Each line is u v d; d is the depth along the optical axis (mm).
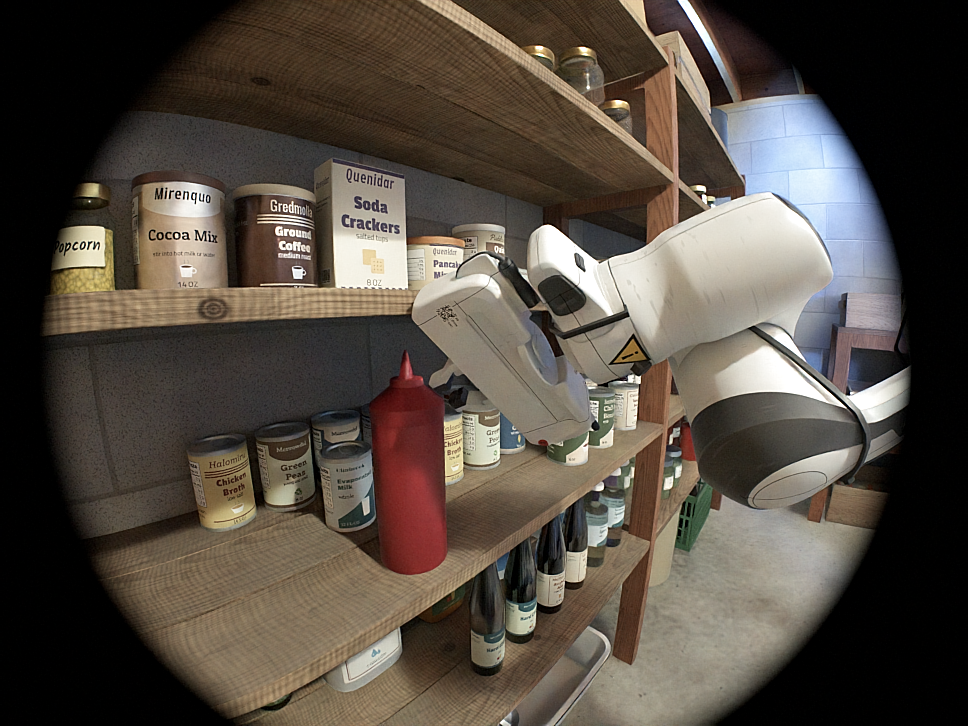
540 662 601
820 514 1592
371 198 550
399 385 383
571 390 327
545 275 243
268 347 571
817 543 1447
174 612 311
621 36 678
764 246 206
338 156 617
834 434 196
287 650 288
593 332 257
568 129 559
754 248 208
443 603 693
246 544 435
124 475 440
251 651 282
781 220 203
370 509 491
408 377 392
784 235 201
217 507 454
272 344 575
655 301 242
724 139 1386
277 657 280
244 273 453
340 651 299
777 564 1363
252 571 387
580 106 491
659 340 251
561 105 485
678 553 1512
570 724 834
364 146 612
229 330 528
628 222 1228
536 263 242
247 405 556
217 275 413
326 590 366
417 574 395
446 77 418
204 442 481
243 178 516
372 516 496
